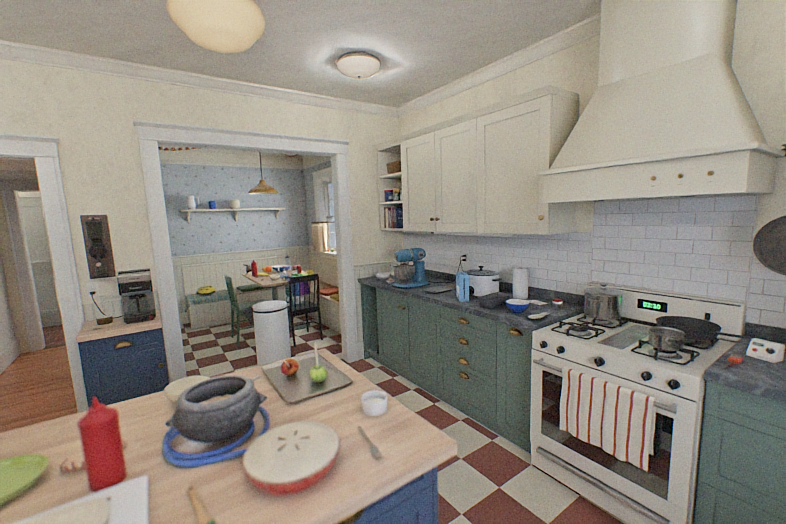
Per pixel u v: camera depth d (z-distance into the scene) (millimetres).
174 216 5323
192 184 5418
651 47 1726
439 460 1002
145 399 1354
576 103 2299
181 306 5480
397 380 3395
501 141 2469
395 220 3666
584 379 1737
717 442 1444
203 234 5565
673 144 1566
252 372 1559
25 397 3325
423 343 3018
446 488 2044
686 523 1544
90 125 2480
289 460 884
